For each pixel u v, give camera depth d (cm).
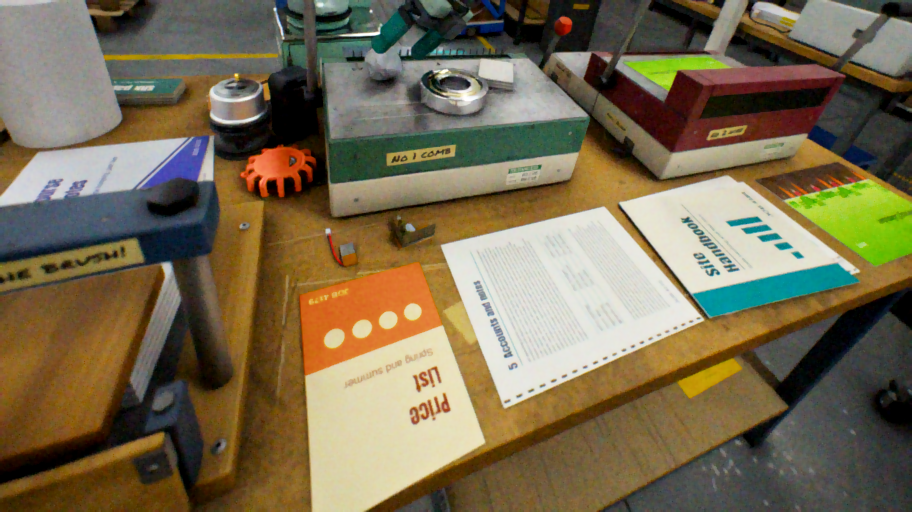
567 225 64.9
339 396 39.9
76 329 30.2
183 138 68.9
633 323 51.6
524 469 86.6
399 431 38.2
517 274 55.4
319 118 80.6
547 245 60.7
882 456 120.8
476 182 65.1
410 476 35.7
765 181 84.4
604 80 87.8
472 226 62.0
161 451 26.2
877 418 129.7
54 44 58.4
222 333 34.7
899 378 142.5
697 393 105.4
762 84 74.6
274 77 67.6
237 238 50.3
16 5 54.3
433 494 81.0
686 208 72.3
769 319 55.5
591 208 69.5
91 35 63.3
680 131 73.0
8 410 25.9
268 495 33.7
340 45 99.9
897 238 74.8
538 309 51.3
